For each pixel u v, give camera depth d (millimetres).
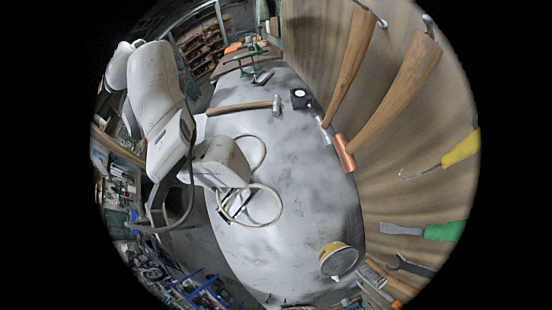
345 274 122
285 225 233
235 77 489
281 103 379
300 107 354
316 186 270
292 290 109
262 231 225
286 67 501
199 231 799
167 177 70
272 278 145
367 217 183
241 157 146
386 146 127
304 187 271
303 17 139
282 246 206
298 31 222
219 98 420
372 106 137
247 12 950
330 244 188
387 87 86
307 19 136
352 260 112
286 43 379
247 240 211
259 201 259
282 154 306
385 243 84
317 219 235
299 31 218
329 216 236
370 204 178
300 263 176
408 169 77
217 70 573
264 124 345
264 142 321
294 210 248
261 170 290
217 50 1760
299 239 214
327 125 257
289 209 250
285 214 245
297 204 254
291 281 137
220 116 372
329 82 242
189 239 689
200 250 646
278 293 99
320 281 125
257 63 578
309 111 362
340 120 261
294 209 249
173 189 1000
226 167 112
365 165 197
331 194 259
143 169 290
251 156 306
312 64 278
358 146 157
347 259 117
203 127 532
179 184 879
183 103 84
